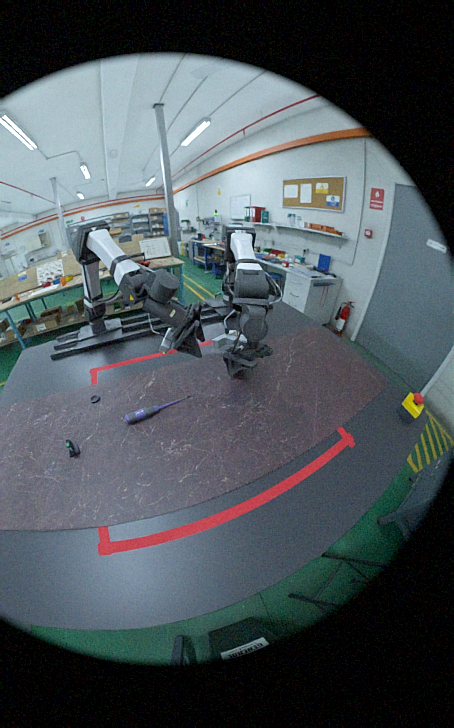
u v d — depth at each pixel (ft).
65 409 1.732
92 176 13.205
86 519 0.962
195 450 1.318
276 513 0.875
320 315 7.026
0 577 0.532
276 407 1.497
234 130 6.365
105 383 1.970
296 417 1.381
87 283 1.880
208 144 8.719
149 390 1.836
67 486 1.144
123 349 2.438
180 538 0.863
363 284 5.150
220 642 0.850
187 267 17.222
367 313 5.333
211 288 11.979
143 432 1.484
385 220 3.169
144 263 7.151
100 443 1.428
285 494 0.954
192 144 8.803
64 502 1.047
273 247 9.727
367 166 2.622
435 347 2.639
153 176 16.735
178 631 1.260
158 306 1.549
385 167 2.028
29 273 7.642
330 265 6.475
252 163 7.918
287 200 7.149
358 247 4.770
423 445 2.278
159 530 0.912
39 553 0.743
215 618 1.389
